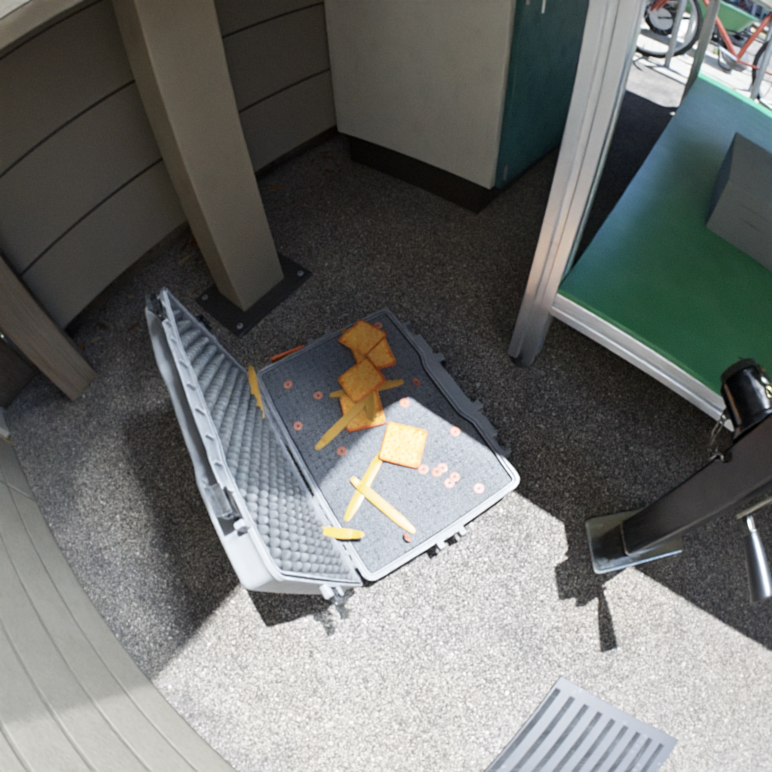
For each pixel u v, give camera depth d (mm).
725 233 721
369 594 647
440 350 873
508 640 606
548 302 678
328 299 940
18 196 524
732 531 671
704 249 710
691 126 1014
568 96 976
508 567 667
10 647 300
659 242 710
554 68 824
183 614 612
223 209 708
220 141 613
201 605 623
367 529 645
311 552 506
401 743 521
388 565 618
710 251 709
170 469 744
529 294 693
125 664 522
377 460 697
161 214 851
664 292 647
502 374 846
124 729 367
